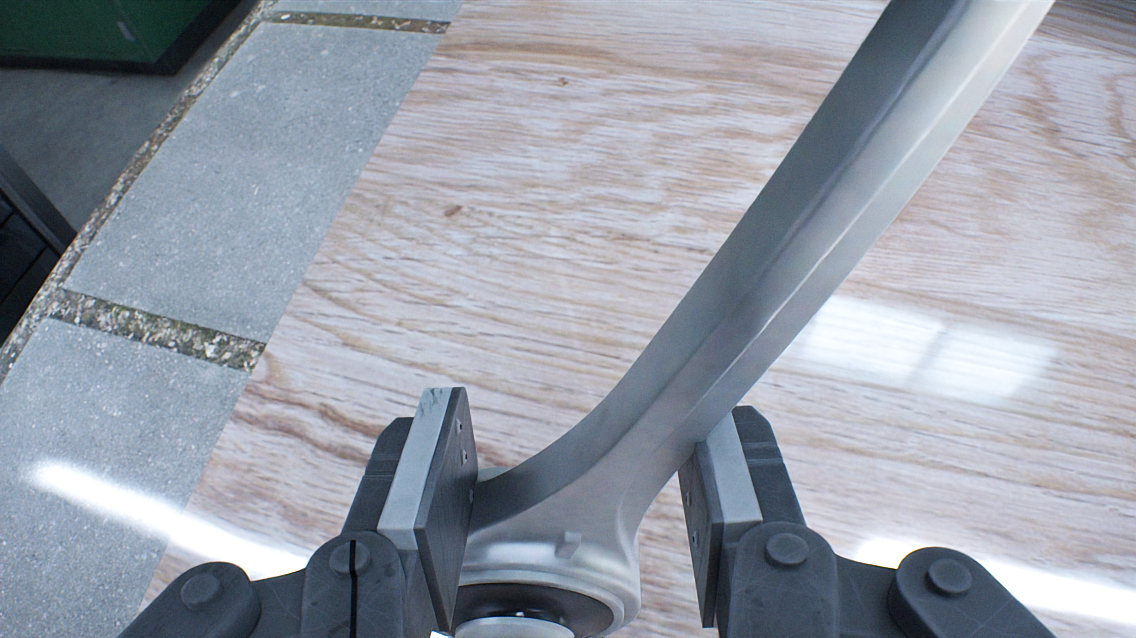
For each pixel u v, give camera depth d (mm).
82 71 1717
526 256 234
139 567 188
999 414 192
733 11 299
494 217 244
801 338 210
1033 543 171
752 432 110
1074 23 289
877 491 184
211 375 221
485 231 241
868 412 196
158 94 1614
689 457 111
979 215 231
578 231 238
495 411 205
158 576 184
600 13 303
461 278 231
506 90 279
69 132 1577
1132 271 214
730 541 90
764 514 94
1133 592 161
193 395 217
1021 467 183
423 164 260
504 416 204
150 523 195
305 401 211
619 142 259
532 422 202
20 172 922
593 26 298
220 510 194
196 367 223
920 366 202
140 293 241
